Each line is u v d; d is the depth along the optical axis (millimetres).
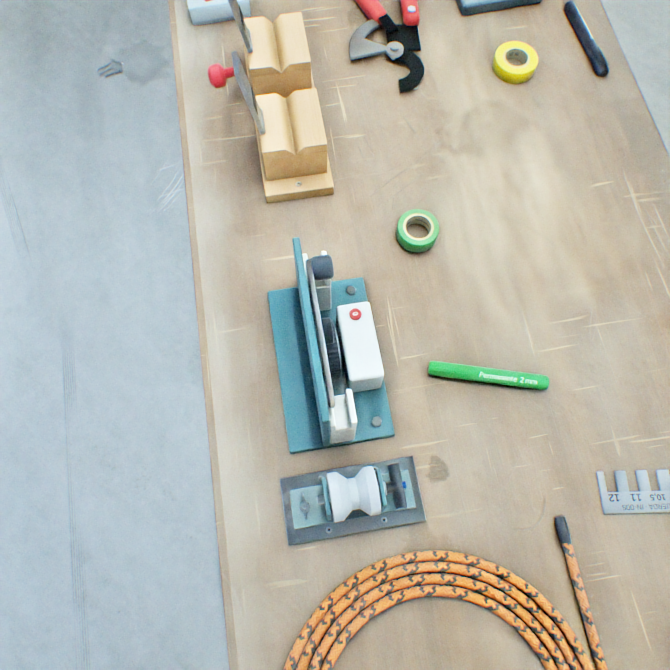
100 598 1441
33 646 1403
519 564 649
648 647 621
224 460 686
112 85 2001
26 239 1790
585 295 764
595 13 938
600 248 788
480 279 771
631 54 2065
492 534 660
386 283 768
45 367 1647
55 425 1590
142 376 1640
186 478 1543
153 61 2039
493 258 782
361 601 626
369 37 917
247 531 659
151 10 2123
